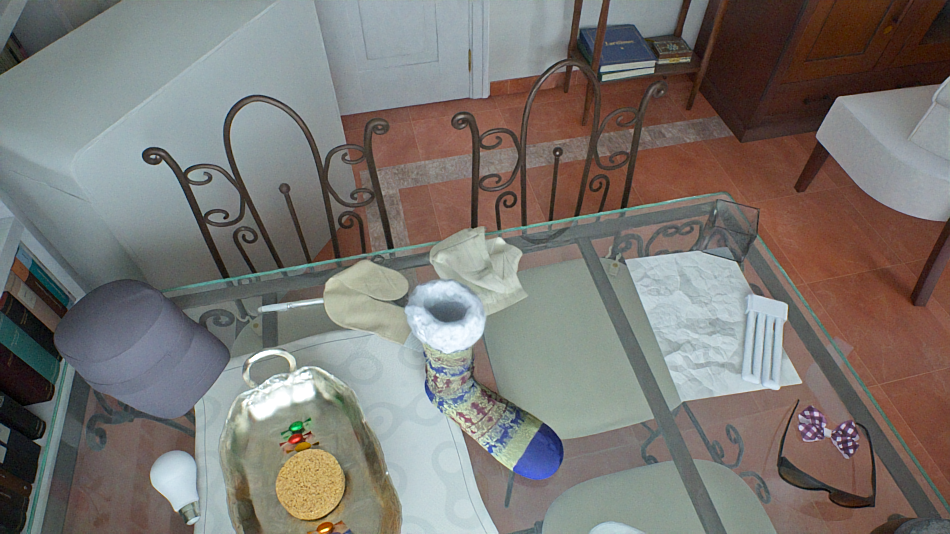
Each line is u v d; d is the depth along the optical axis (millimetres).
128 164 1226
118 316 880
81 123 1164
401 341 991
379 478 801
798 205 2233
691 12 2570
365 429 827
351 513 793
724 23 2443
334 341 994
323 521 787
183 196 1399
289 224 1848
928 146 1639
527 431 843
